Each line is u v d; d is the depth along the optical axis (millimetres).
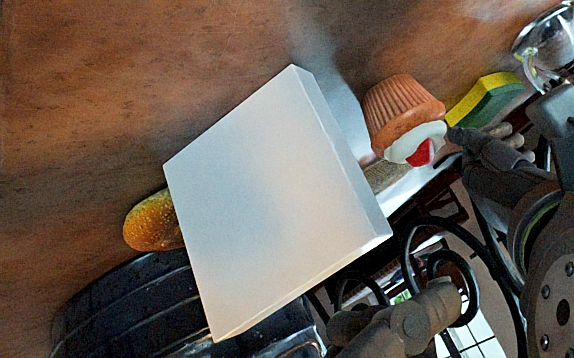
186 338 383
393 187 728
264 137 285
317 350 406
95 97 230
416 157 369
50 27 185
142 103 252
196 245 286
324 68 319
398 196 805
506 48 466
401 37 337
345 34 297
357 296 4335
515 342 3591
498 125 358
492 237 765
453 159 747
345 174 256
